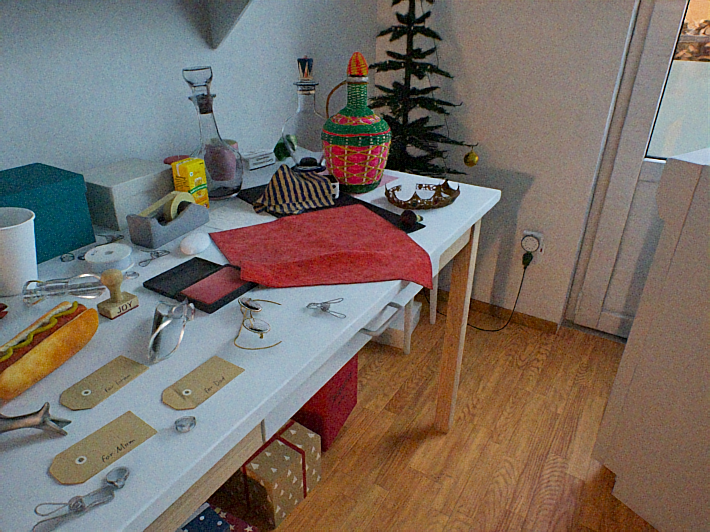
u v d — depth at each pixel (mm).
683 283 1057
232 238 943
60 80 984
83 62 1013
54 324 606
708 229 992
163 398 562
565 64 1622
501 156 1842
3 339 658
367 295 771
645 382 1183
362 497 1323
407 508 1296
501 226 1946
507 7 1646
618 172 1752
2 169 936
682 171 1003
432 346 1913
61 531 422
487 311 2106
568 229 1818
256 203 1072
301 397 707
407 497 1325
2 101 909
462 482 1369
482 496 1331
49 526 426
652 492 1241
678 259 1054
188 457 492
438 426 1525
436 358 1848
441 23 1772
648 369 1169
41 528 424
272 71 1482
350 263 846
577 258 1950
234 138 1419
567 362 1839
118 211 956
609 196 1796
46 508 440
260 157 1338
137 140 1160
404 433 1523
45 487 459
